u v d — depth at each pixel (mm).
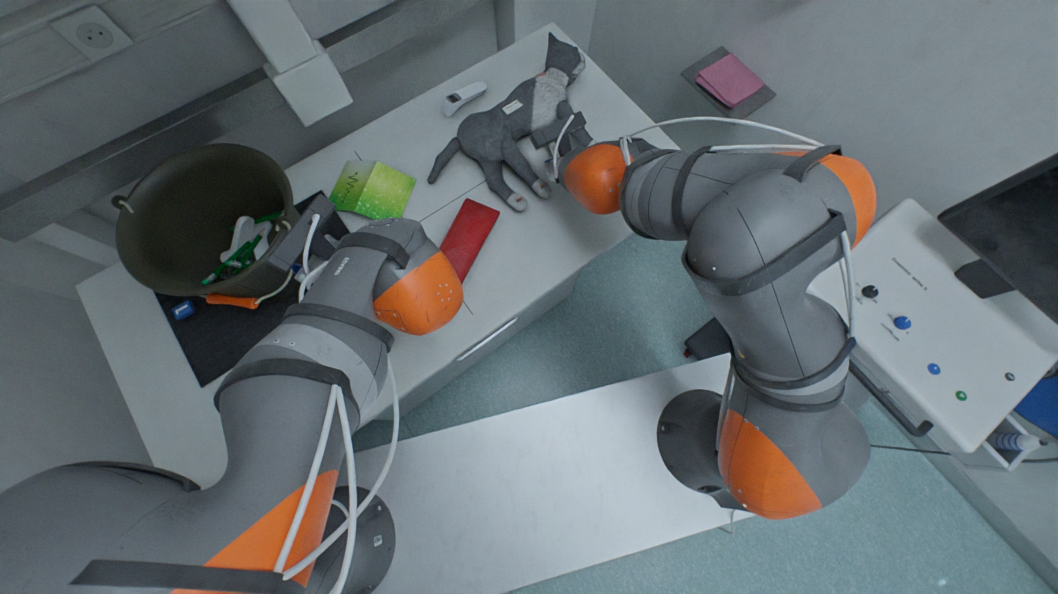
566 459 1020
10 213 876
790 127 1330
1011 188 779
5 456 877
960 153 1009
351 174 1088
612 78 1901
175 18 882
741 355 576
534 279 1028
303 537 331
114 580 258
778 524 1585
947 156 1034
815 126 1262
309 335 427
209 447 895
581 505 989
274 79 934
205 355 951
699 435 879
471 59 1541
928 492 1630
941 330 945
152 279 765
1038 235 786
